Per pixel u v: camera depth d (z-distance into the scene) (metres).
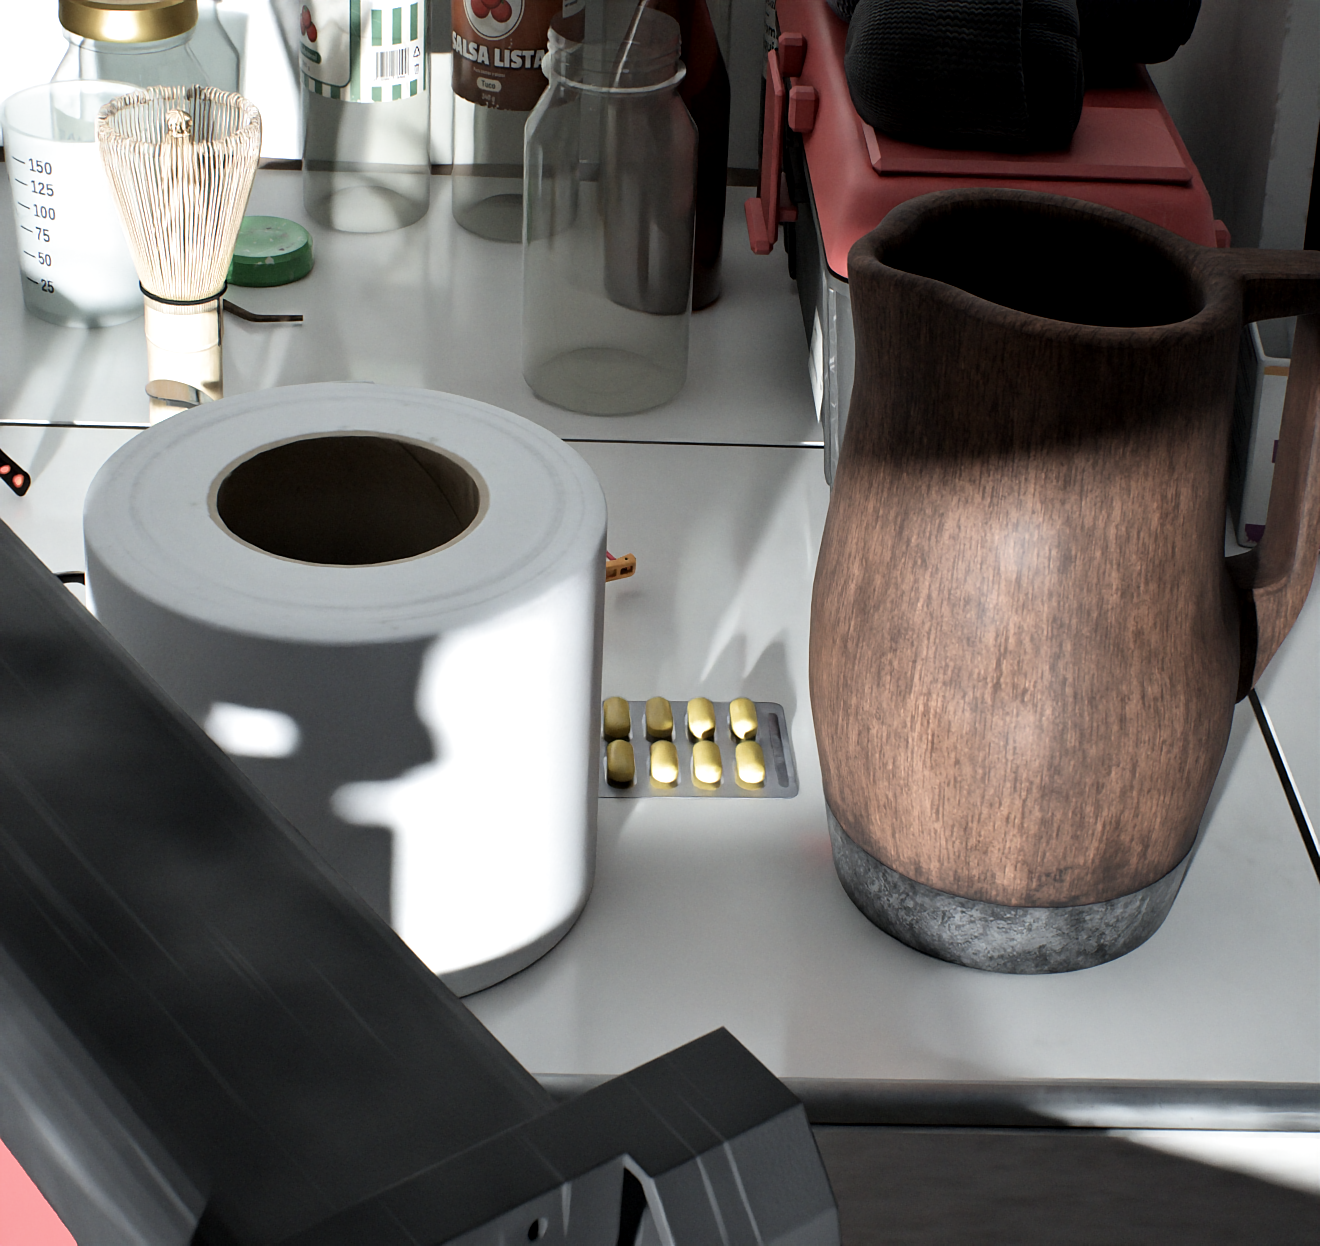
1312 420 0.901
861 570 0.868
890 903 0.901
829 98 1.136
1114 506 0.835
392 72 1.316
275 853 0.380
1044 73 1.053
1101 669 0.849
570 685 0.866
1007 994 0.887
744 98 1.404
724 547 1.113
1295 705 1.037
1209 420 0.848
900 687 0.862
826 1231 0.342
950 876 0.880
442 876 0.852
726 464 1.171
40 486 1.127
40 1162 0.350
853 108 1.112
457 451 0.910
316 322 1.263
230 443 0.907
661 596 1.080
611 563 1.066
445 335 1.258
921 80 1.054
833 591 0.883
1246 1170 0.857
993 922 0.884
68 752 0.394
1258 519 1.127
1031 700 0.848
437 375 1.225
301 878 0.377
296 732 0.826
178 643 0.828
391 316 1.272
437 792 0.841
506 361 1.240
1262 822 0.973
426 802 0.841
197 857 0.378
